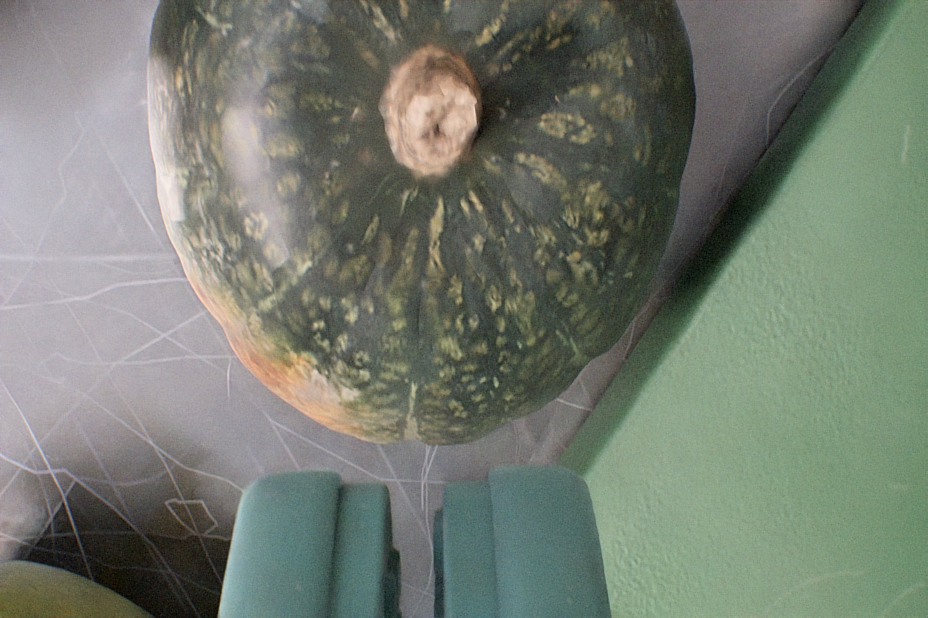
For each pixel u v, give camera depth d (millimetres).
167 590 215
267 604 78
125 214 203
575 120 155
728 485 198
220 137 154
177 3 160
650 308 208
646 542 200
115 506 212
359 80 152
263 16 151
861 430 197
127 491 211
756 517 199
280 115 151
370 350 158
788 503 199
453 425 168
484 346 160
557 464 210
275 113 151
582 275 159
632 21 157
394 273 155
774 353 195
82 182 202
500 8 152
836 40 201
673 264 207
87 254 204
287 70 151
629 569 200
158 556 214
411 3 152
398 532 214
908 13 186
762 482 198
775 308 193
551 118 155
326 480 88
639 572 201
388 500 91
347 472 212
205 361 208
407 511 213
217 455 211
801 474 198
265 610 78
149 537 213
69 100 199
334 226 153
